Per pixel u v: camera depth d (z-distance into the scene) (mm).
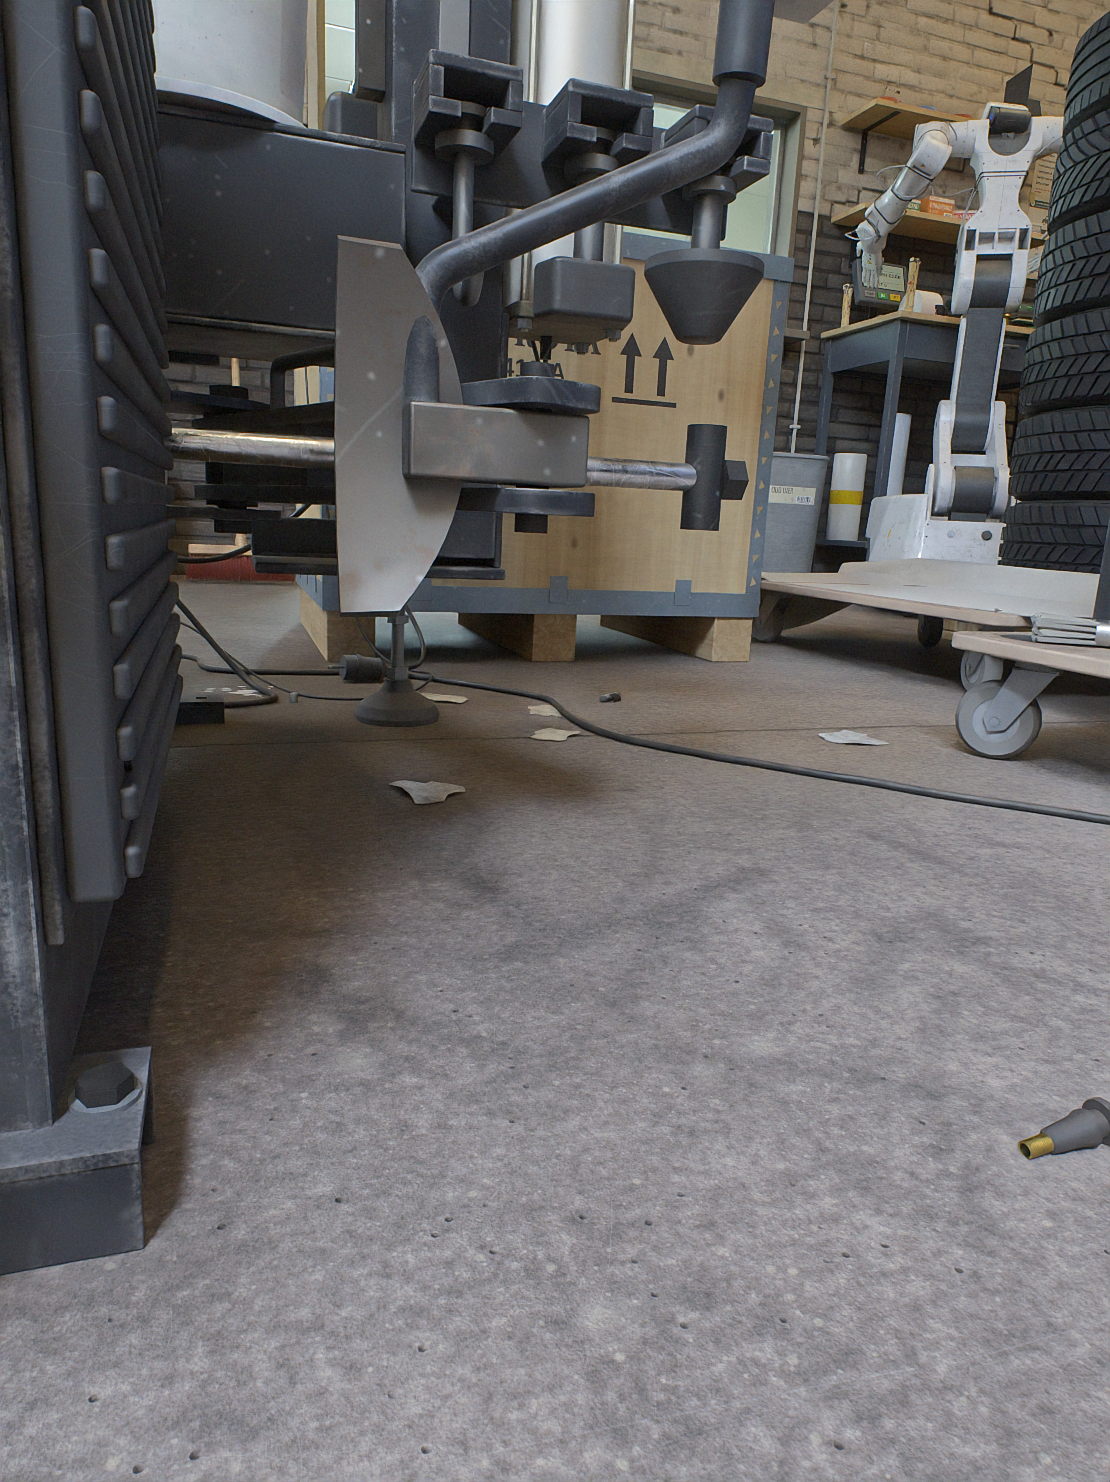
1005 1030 501
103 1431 262
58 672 312
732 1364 293
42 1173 308
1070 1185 382
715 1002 516
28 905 306
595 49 989
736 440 1721
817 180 3698
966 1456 267
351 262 547
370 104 1465
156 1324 297
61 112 278
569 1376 286
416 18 940
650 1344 299
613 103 839
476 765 980
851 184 3744
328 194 871
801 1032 489
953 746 1181
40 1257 315
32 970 311
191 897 618
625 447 1658
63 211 283
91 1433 261
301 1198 354
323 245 879
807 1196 369
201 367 3170
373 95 985
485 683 1461
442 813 817
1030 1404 284
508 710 1266
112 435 310
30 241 283
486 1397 278
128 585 386
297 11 870
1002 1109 431
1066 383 2170
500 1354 292
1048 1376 294
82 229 288
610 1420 273
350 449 589
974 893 693
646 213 942
